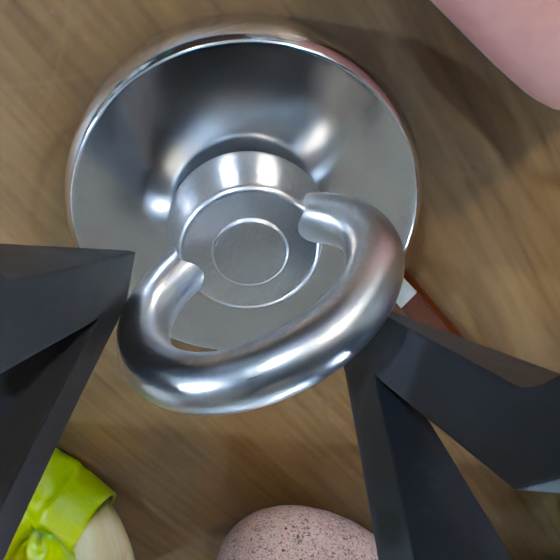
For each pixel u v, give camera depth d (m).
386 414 0.096
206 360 0.090
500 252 0.162
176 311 0.115
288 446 0.193
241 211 0.114
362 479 0.205
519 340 0.178
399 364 0.094
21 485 0.075
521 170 0.149
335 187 0.129
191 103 0.118
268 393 0.087
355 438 0.194
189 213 0.114
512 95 0.139
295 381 0.086
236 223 0.114
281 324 0.147
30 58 0.126
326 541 0.175
